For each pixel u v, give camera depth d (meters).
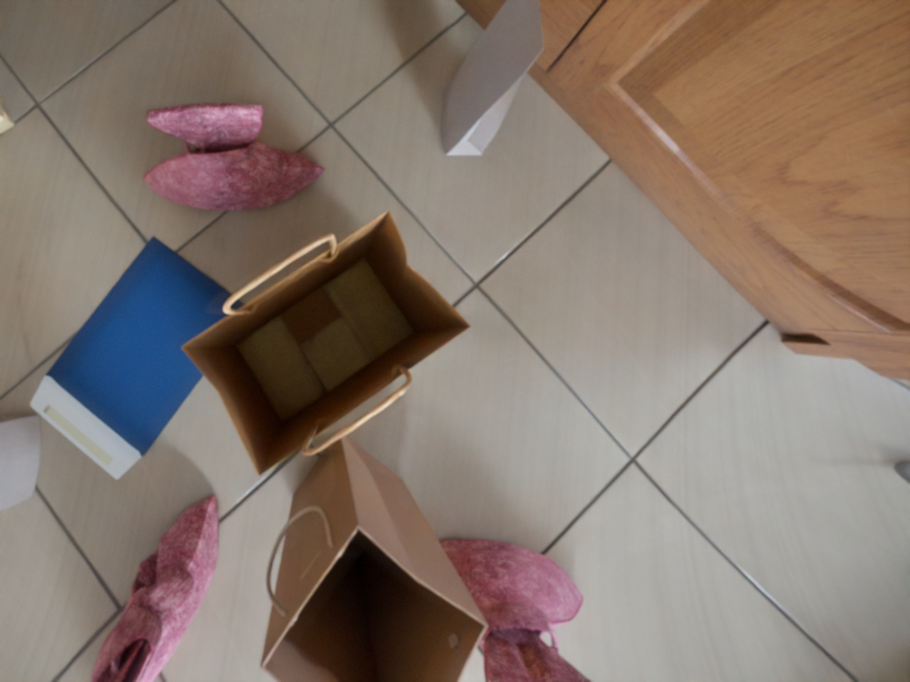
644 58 0.556
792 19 0.429
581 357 0.700
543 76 0.751
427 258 0.721
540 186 0.744
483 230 0.731
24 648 0.624
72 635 0.626
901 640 0.656
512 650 0.462
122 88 0.760
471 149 0.744
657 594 0.647
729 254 0.636
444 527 0.656
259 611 0.633
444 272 0.718
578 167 0.751
